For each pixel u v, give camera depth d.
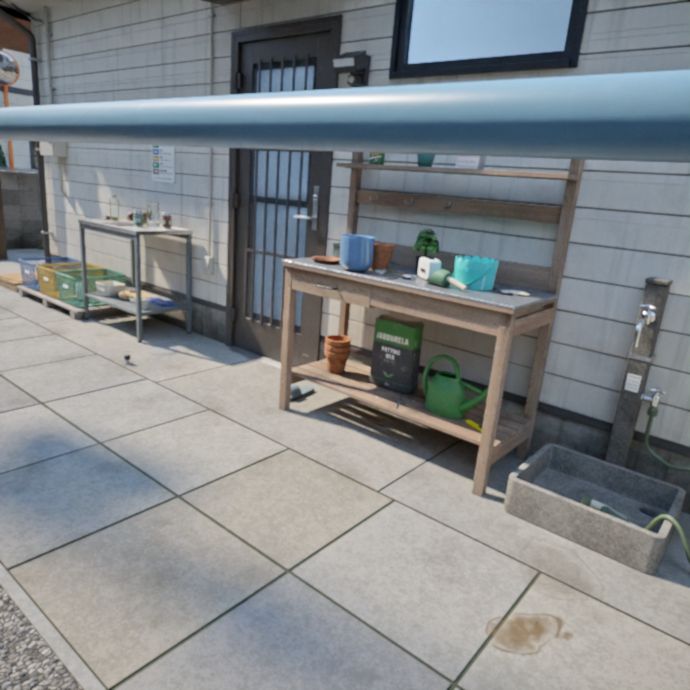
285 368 2.925
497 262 2.378
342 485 2.298
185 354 3.794
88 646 1.427
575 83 0.200
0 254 6.748
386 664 1.447
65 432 2.554
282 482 2.283
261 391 3.243
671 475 2.315
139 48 4.165
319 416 2.960
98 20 4.452
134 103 0.378
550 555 1.952
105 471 2.254
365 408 3.120
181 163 4.072
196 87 3.824
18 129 0.492
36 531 1.854
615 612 1.702
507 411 2.744
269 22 3.302
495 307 2.095
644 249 2.233
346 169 3.119
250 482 2.262
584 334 2.439
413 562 1.856
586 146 0.202
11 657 1.381
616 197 2.267
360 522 2.061
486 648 1.525
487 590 1.752
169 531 1.911
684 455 2.260
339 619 1.584
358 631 1.547
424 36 2.730
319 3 3.048
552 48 2.366
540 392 2.612
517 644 1.546
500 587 1.771
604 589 1.801
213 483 2.232
